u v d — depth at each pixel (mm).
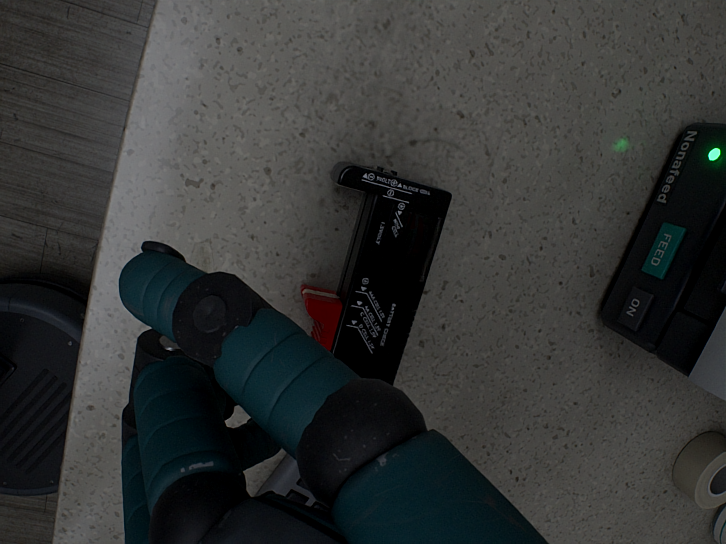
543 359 315
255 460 155
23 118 993
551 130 272
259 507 72
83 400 259
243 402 88
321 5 230
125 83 1020
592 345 320
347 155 253
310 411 81
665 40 272
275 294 265
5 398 931
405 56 245
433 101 254
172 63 224
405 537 64
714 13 274
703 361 226
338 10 232
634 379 338
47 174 1035
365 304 253
